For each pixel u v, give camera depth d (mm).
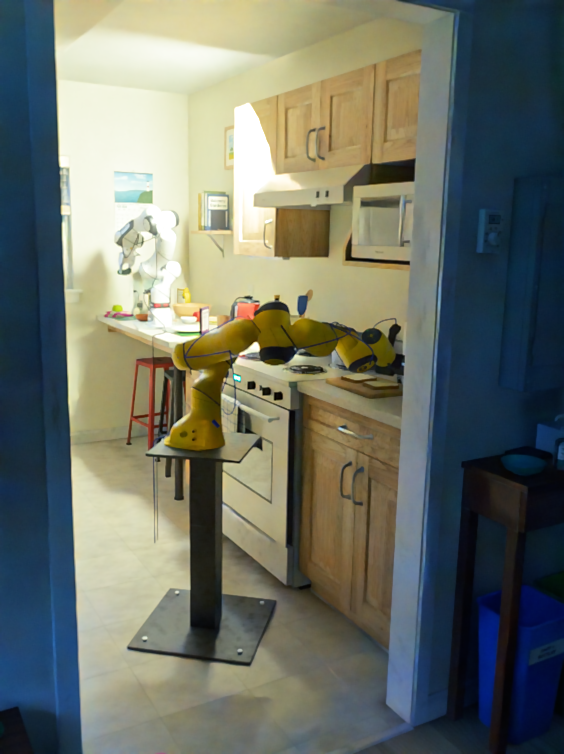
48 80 1396
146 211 4229
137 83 4767
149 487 4305
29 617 1583
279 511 3008
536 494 1954
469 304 2052
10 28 1360
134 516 3860
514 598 2019
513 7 1939
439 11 1835
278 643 2683
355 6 1809
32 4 1359
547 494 1977
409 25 3068
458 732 2218
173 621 2796
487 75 1937
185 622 2791
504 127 1998
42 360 1486
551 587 2390
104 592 3038
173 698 2353
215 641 2665
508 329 2112
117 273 4742
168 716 2265
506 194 2047
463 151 1926
